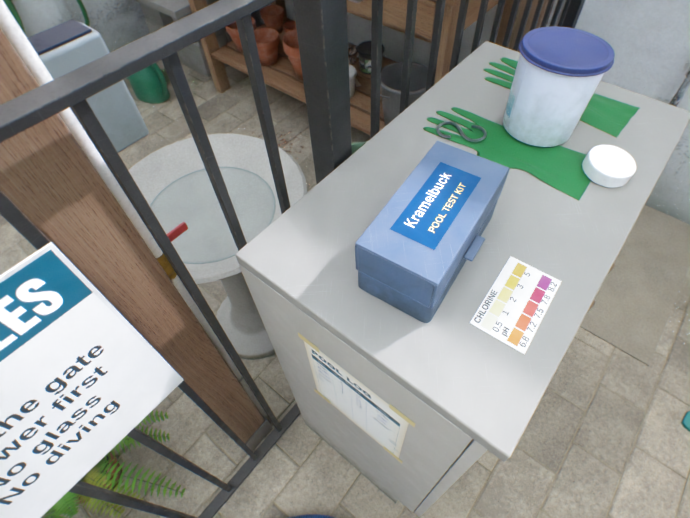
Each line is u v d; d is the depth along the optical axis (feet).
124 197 1.859
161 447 2.578
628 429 4.408
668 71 4.997
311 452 4.327
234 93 8.025
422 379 1.692
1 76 1.218
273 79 6.921
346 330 1.822
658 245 5.778
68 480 2.012
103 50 1.569
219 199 1.949
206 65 8.170
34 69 1.367
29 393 1.592
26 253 5.861
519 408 1.621
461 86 2.876
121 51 1.317
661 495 4.053
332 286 1.953
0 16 1.237
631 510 3.984
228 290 4.327
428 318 1.793
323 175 2.563
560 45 2.228
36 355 1.534
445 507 4.018
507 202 2.246
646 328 5.057
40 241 1.365
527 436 4.379
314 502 4.056
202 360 2.783
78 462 2.005
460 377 1.695
